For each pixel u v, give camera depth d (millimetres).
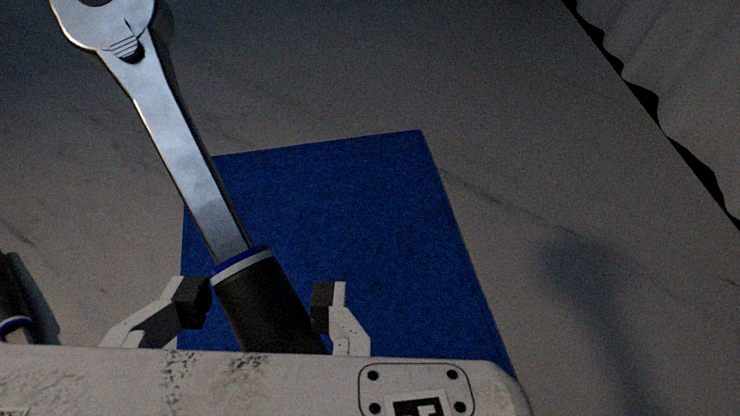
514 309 490
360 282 497
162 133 196
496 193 585
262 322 176
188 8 809
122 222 536
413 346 457
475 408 131
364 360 145
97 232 527
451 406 132
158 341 175
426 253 522
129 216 542
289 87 692
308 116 656
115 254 511
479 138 643
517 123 664
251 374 138
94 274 495
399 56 749
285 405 130
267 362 142
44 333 455
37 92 664
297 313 184
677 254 540
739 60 545
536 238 546
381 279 500
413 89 701
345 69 724
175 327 181
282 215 546
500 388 136
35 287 484
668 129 657
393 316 475
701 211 580
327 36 775
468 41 782
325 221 543
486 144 636
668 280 519
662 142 652
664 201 588
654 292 509
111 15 199
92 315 468
